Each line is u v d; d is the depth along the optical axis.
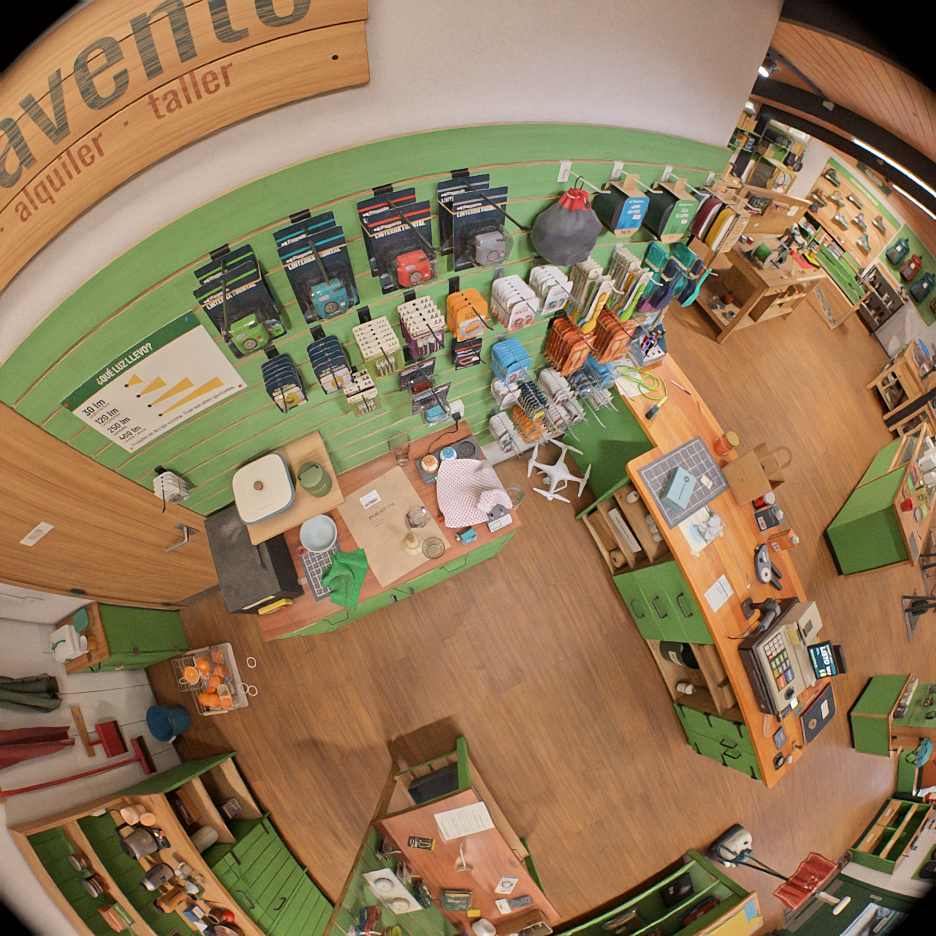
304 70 0.271
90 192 0.240
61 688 1.085
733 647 1.298
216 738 1.842
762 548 1.408
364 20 0.227
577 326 1.167
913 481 1.574
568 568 2.299
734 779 1.768
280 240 0.535
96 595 1.298
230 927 0.678
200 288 0.470
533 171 0.618
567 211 0.672
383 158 0.485
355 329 0.810
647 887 1.481
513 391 1.381
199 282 0.513
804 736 1.107
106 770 1.061
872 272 2.985
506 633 2.167
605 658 2.118
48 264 0.282
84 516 0.849
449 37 0.295
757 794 1.690
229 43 0.169
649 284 1.075
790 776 1.702
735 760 1.335
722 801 1.711
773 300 2.543
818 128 1.528
